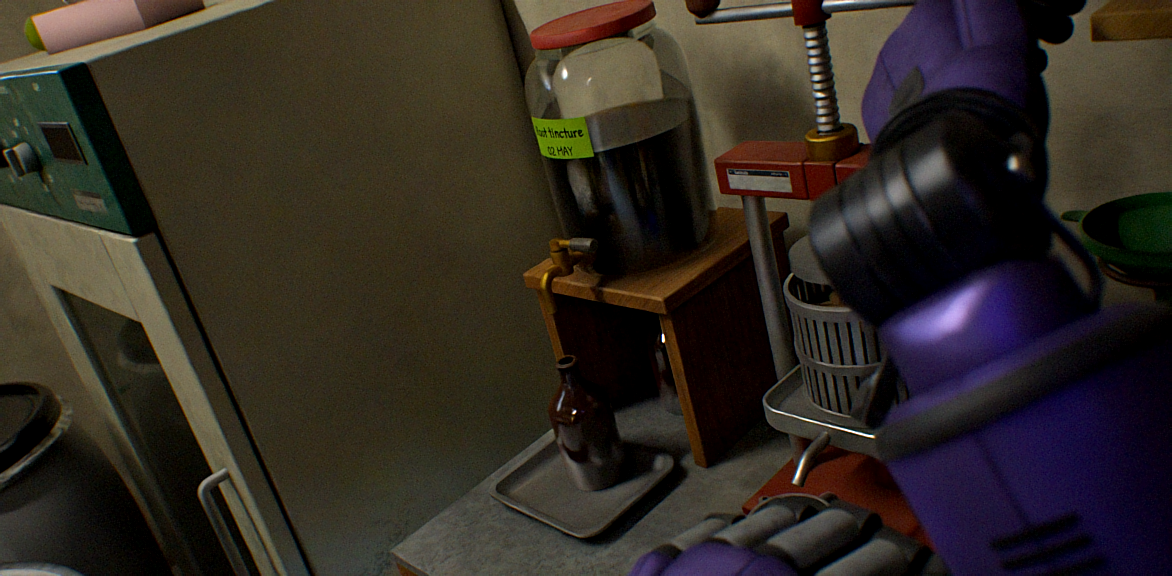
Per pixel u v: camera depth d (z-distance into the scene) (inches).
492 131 60.95
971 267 17.34
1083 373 15.09
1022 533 15.56
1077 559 15.13
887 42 26.50
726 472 47.28
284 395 53.68
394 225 57.01
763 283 41.66
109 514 67.33
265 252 51.89
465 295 61.13
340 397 56.04
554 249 45.58
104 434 107.54
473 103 59.72
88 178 48.18
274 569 56.76
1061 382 15.15
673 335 45.07
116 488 69.52
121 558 67.30
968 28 22.87
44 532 62.46
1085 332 15.69
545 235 64.99
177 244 48.74
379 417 57.99
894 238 17.52
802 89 47.79
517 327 64.34
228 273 50.68
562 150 44.93
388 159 56.20
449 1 57.66
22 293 100.27
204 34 48.34
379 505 58.79
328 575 57.02
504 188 62.15
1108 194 39.61
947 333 17.01
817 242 18.62
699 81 52.16
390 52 55.43
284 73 51.37
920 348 17.44
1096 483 14.97
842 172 35.47
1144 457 14.87
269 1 50.40
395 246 57.24
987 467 15.82
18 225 64.35
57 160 50.38
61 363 103.65
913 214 17.21
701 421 47.11
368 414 57.45
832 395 38.74
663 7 51.65
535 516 46.65
